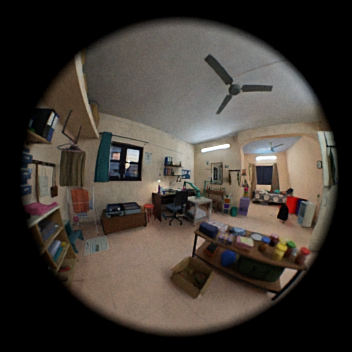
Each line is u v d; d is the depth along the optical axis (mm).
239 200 2204
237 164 2305
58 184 552
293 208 1137
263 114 1045
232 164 2436
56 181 507
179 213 2534
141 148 2154
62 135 514
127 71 526
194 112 1575
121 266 567
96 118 976
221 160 2744
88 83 421
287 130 920
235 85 559
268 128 1324
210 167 3093
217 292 330
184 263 666
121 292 258
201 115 1653
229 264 547
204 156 3308
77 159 734
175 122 2013
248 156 3848
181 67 583
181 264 624
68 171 634
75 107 368
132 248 933
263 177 3234
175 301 280
